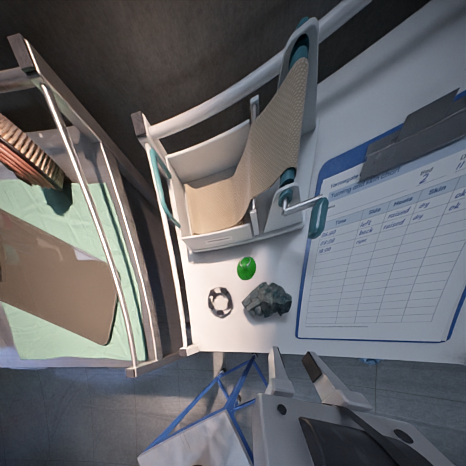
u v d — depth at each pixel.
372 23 0.320
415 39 0.263
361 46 0.334
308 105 0.257
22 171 0.330
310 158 0.283
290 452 0.077
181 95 0.355
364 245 0.286
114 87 0.359
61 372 1.905
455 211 0.263
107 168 0.339
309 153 0.283
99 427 1.904
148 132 0.315
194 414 1.541
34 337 0.479
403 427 0.102
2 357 0.519
